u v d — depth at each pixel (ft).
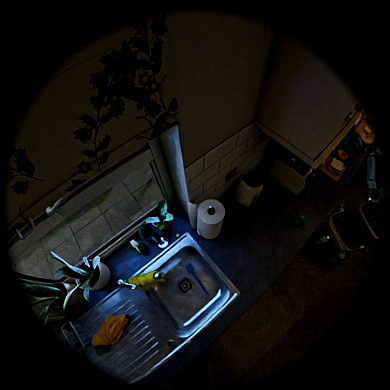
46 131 0.825
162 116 1.304
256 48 1.509
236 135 2.474
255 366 4.629
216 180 3.156
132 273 3.325
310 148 2.085
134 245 3.028
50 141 0.876
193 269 3.718
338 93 1.433
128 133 1.210
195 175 2.480
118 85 0.927
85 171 1.159
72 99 0.813
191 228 3.708
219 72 1.464
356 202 7.031
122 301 3.099
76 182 1.166
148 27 0.787
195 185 2.711
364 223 4.422
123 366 2.572
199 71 1.326
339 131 2.323
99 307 3.047
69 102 0.812
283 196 3.980
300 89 1.732
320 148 1.971
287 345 4.845
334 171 4.122
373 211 3.991
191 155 2.109
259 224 3.694
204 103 1.632
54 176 1.033
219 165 2.823
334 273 5.771
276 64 1.753
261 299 5.567
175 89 1.204
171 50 1.056
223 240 3.565
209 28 1.084
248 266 3.313
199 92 1.492
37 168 0.917
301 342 4.837
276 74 1.835
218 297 3.523
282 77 1.804
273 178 4.217
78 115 0.893
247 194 3.411
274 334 5.042
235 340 5.040
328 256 6.069
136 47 0.833
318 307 5.299
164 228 3.450
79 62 0.709
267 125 2.415
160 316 2.974
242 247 3.486
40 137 0.821
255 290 3.109
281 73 1.781
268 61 1.766
